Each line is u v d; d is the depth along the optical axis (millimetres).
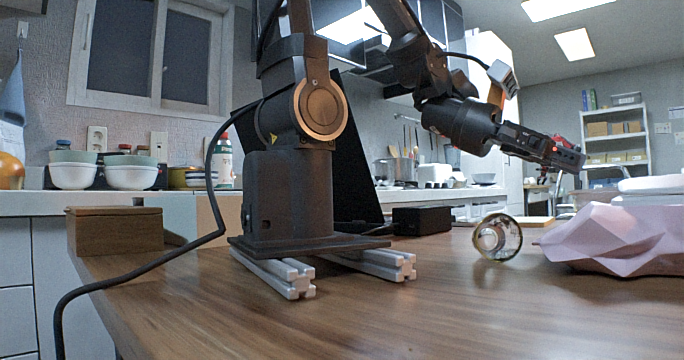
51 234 637
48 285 622
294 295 227
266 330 178
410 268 270
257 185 309
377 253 289
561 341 139
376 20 1890
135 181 800
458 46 2654
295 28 331
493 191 2279
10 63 984
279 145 346
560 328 154
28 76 1024
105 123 1214
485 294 226
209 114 1593
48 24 1069
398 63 482
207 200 498
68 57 1120
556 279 244
